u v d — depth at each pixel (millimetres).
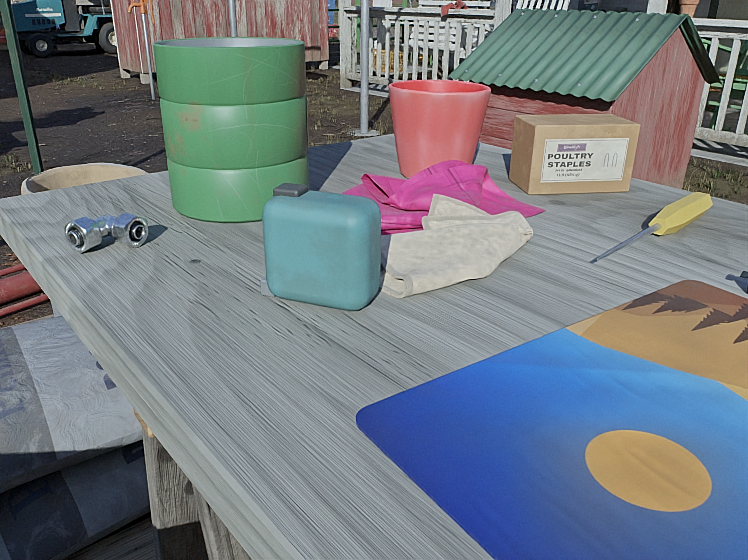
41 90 6659
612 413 299
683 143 2975
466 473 260
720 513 240
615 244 510
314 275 386
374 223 377
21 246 525
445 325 382
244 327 377
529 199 620
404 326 380
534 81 2679
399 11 5869
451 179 566
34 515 931
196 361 342
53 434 912
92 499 973
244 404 307
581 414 298
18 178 3484
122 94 6431
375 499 250
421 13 5730
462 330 376
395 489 255
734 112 5725
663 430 287
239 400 310
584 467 264
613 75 2498
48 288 474
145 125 4895
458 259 443
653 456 271
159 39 7057
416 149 653
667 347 356
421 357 348
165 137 547
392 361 344
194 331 372
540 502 246
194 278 441
